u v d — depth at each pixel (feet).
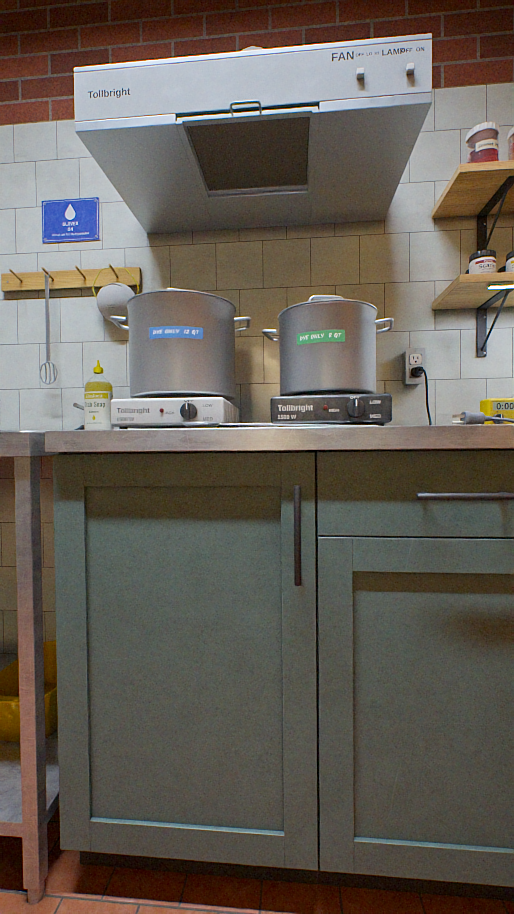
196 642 2.521
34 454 2.546
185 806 2.549
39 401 4.633
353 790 2.429
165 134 3.035
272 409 2.876
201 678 2.523
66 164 4.548
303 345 3.013
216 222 4.253
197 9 4.383
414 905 2.568
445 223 4.202
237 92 2.891
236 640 2.498
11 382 4.658
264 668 2.486
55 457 2.550
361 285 4.289
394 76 2.794
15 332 4.641
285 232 4.348
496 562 2.328
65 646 2.570
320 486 2.408
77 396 4.591
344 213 4.109
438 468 2.345
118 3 4.458
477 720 2.380
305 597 2.429
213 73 2.903
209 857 2.515
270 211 4.061
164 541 2.526
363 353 3.009
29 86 4.567
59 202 4.552
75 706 2.572
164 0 4.413
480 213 4.098
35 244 4.599
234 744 2.513
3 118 4.602
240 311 4.408
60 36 4.524
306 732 2.445
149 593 2.541
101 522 2.559
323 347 2.953
